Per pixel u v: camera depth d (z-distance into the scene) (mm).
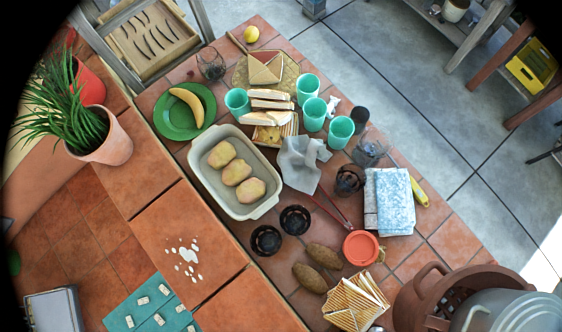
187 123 868
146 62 1007
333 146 836
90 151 541
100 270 1550
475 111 1770
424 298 556
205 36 966
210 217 612
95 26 1062
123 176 631
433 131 1735
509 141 1729
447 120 1752
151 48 1021
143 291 997
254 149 809
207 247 599
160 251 597
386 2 1957
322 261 765
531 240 1594
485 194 1653
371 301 656
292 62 918
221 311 572
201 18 887
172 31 1029
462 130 1739
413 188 812
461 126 1745
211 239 603
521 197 1651
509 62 1482
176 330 970
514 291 432
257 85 899
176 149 857
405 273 783
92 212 1621
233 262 593
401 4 1955
